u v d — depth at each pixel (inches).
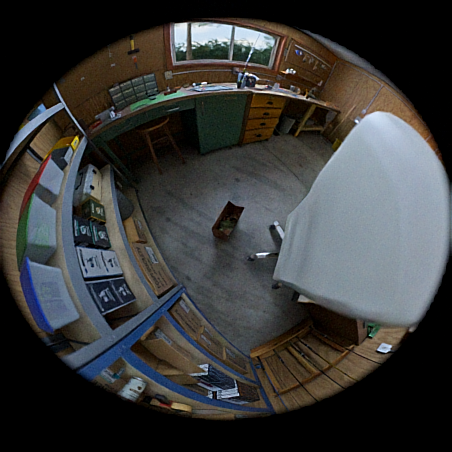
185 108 29.27
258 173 56.43
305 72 24.88
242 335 33.43
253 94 29.41
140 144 50.59
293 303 38.42
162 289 28.06
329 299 6.49
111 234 22.86
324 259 9.80
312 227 15.14
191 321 27.33
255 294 39.83
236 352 27.20
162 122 31.34
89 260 13.24
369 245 4.97
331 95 39.11
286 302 38.66
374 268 3.87
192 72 23.41
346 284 5.65
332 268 8.06
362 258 5.24
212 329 31.28
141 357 9.91
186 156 58.14
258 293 39.97
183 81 27.15
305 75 27.88
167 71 18.20
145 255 32.15
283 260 25.34
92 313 6.03
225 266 42.91
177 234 45.67
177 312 25.62
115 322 15.53
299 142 69.46
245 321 35.89
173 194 50.82
